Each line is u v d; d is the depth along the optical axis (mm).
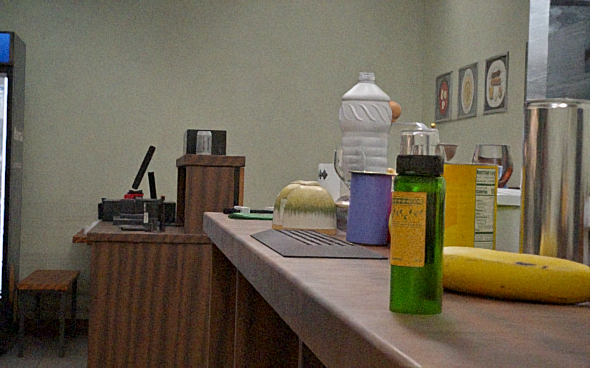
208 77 8310
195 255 4780
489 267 828
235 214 2275
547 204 993
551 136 992
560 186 991
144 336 4757
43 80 8169
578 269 808
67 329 8189
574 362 550
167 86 8275
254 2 8346
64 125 8189
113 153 8233
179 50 8283
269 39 8362
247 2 8340
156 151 8270
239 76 8337
